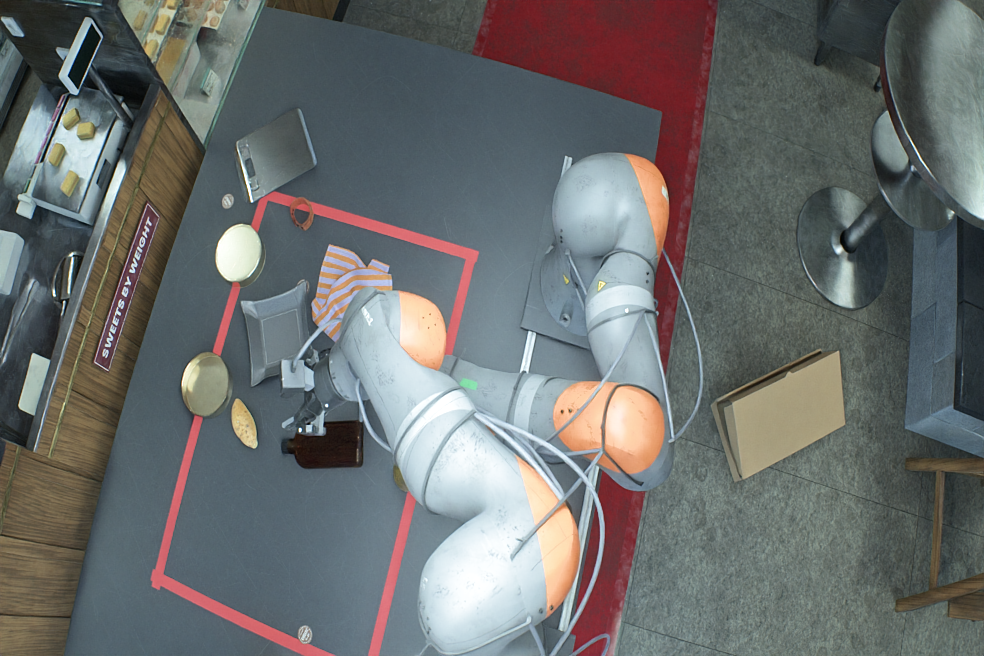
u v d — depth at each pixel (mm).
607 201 1273
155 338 1701
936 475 2231
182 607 1534
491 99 1862
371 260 1748
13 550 1444
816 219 2672
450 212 1779
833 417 2393
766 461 2370
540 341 1693
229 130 1849
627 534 2402
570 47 2899
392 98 1865
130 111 1867
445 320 1707
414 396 943
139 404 1657
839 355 2561
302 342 1692
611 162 1295
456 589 768
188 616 1529
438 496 901
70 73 1487
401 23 2942
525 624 779
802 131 2808
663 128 2800
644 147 1824
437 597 777
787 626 2313
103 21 1523
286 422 1216
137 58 1648
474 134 1835
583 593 2354
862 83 2879
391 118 1849
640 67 2875
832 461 2459
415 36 2923
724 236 2685
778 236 2685
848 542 2382
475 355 1685
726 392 2530
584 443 1099
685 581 2363
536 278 1705
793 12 2970
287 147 1814
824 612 2321
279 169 1797
